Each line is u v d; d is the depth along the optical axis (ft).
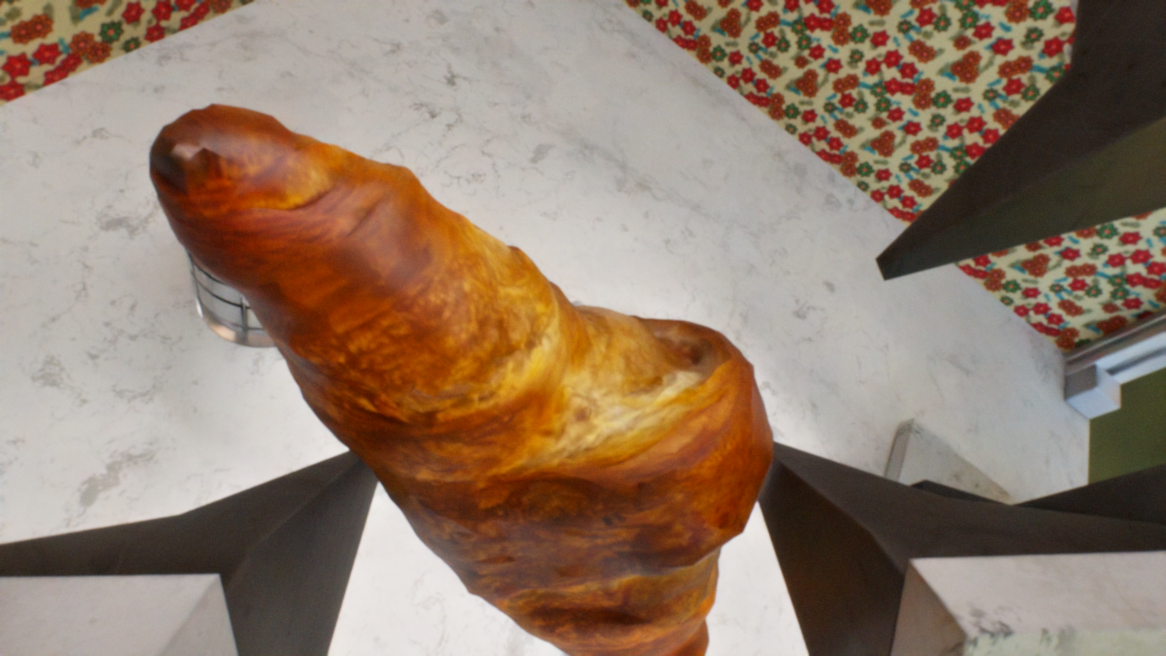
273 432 1.289
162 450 1.201
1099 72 0.350
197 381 1.282
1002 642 0.201
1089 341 2.427
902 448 1.859
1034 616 0.207
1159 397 4.836
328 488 0.340
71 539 0.269
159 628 0.208
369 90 1.823
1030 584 0.220
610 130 2.130
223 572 0.245
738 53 2.432
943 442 1.918
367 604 1.205
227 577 0.242
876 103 2.290
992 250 0.415
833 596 0.299
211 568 0.247
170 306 1.333
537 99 2.070
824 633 0.310
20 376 1.172
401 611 1.220
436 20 2.073
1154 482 0.293
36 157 1.378
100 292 1.294
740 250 2.081
